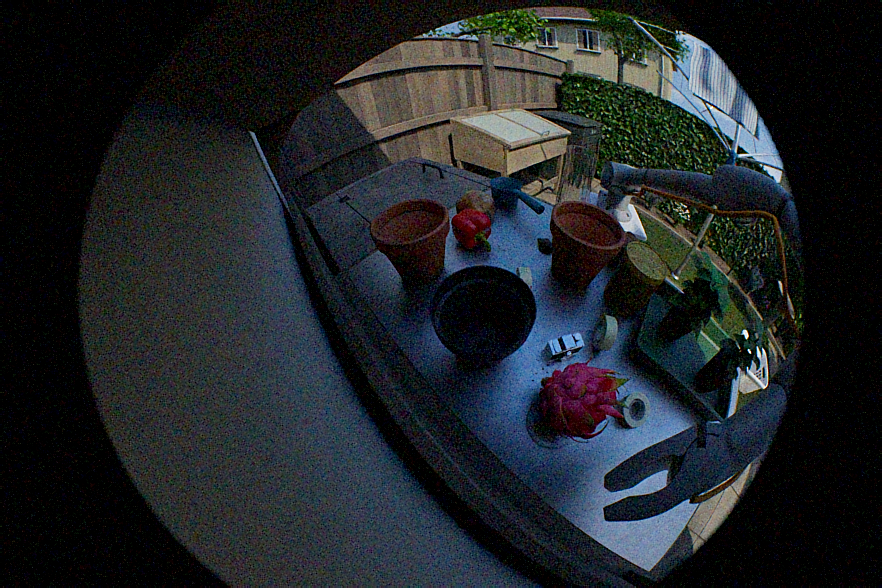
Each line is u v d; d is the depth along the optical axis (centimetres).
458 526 12.1
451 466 14.3
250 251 15.2
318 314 30.2
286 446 6.2
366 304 42.6
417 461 21.0
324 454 8.3
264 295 14.1
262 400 6.9
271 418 6.7
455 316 33.1
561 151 171.3
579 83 165.0
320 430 9.8
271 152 50.8
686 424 17.1
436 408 29.3
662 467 9.8
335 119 110.6
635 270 26.1
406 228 43.8
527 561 11.1
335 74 19.2
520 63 145.9
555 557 7.0
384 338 37.4
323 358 19.7
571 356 29.6
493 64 131.3
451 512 14.3
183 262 5.3
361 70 92.7
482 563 7.6
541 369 30.3
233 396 5.3
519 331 28.3
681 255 139.9
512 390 29.2
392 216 41.3
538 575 8.0
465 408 28.7
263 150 48.4
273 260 21.6
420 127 152.2
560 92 208.2
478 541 11.2
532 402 27.6
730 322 83.3
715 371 15.7
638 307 29.6
